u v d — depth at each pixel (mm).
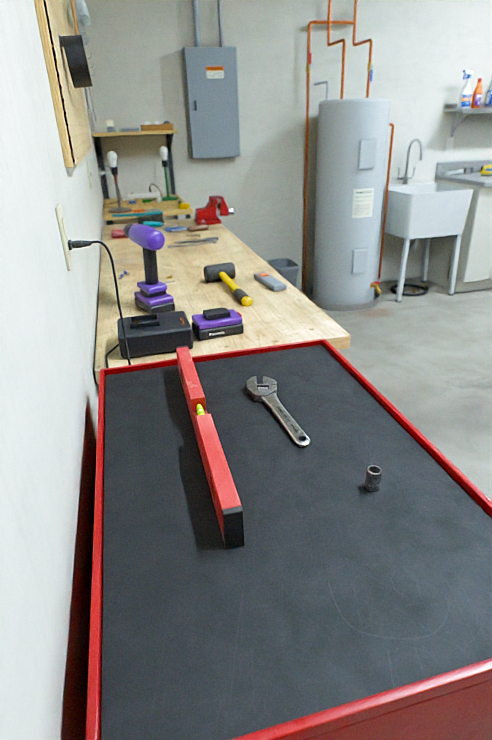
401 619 454
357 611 463
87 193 1832
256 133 3720
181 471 658
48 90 1027
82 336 990
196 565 517
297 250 4212
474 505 582
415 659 420
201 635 446
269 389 822
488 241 3953
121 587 495
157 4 3221
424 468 647
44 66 1018
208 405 810
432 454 669
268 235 4089
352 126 3324
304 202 4045
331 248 3746
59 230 870
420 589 482
